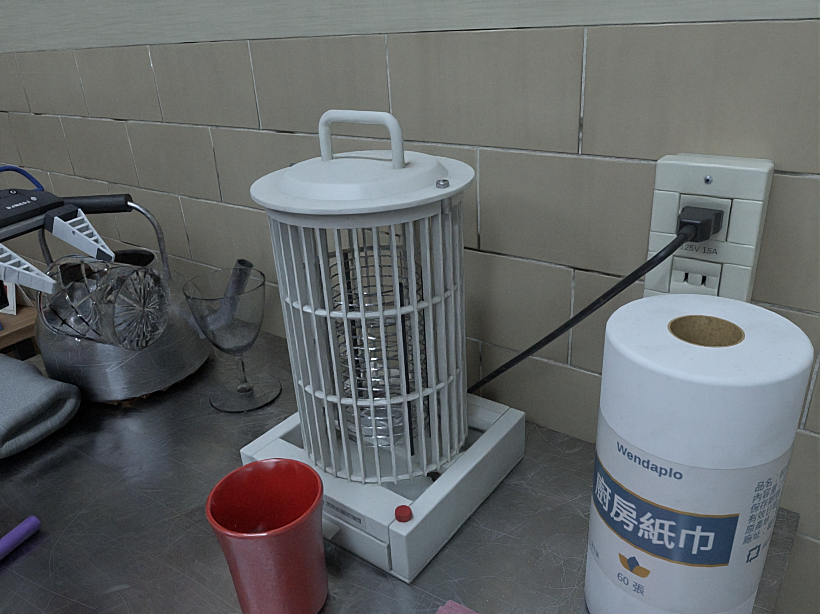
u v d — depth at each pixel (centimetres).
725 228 45.4
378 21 61.7
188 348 78.5
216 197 88.0
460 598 48.3
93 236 69.6
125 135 96.1
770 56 43.6
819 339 48.4
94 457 67.0
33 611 49.3
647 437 35.9
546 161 56.6
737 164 44.0
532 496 57.9
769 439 34.1
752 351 34.8
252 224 85.4
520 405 68.9
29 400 68.6
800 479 53.3
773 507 37.3
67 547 55.4
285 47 70.2
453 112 60.5
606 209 54.9
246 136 79.5
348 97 67.5
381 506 50.5
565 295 60.5
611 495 39.9
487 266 64.7
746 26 43.8
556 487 58.8
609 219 55.1
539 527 54.4
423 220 45.0
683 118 48.5
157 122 90.1
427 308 47.9
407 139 64.9
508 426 59.0
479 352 69.7
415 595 48.8
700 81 46.8
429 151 63.8
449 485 52.2
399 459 62.7
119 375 73.6
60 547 55.4
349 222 43.2
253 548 41.9
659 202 47.6
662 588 39.2
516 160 58.4
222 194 86.9
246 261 78.3
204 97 81.7
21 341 129.9
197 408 74.5
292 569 43.9
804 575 56.2
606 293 46.0
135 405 75.9
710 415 33.4
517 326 65.3
